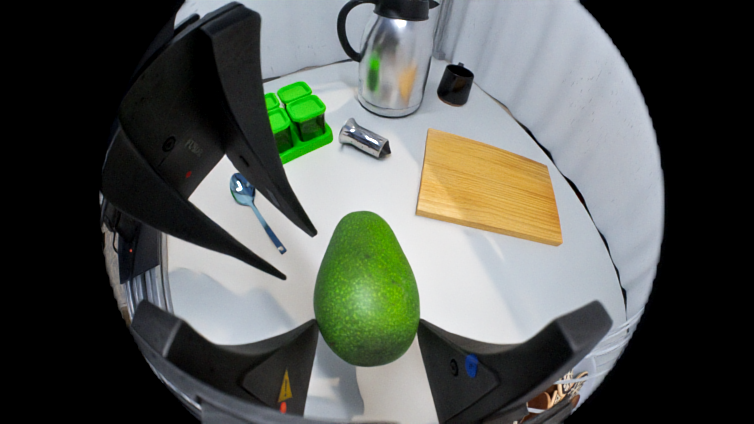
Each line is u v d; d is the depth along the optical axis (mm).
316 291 117
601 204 368
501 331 279
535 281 321
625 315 260
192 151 85
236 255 86
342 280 109
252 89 70
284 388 64
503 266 333
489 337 275
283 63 535
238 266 298
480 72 585
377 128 463
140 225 249
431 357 100
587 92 315
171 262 278
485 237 357
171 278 264
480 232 361
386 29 314
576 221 392
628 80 159
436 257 335
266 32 431
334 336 100
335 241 130
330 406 213
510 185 396
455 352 73
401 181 399
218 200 350
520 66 461
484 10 449
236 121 71
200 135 84
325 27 496
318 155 415
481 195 377
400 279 115
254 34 54
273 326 263
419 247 341
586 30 205
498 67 516
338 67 596
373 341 98
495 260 338
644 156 201
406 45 331
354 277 109
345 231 133
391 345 100
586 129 349
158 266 241
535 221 360
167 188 53
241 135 77
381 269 114
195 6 212
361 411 214
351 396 225
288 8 400
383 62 361
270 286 291
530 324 283
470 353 64
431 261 331
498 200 375
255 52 60
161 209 52
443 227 361
